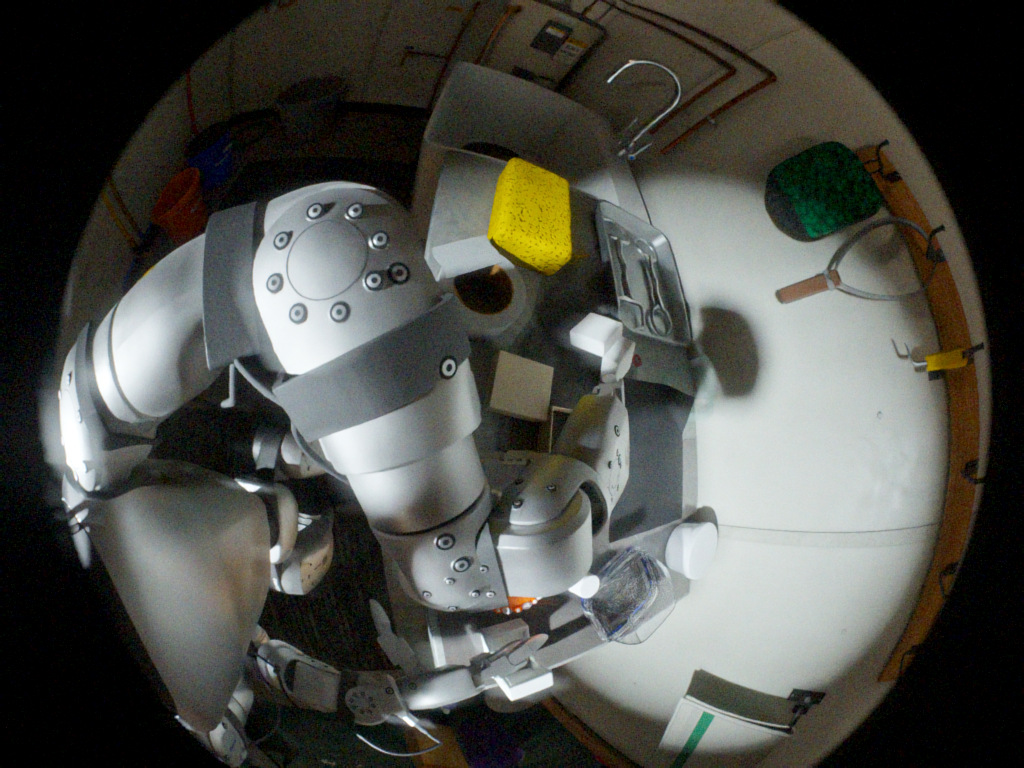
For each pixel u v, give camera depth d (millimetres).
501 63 755
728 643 386
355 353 70
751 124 323
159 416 55
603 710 645
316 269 67
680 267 619
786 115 223
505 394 360
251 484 298
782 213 300
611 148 656
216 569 101
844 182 157
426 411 91
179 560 65
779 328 405
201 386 71
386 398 80
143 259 420
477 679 192
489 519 128
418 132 1335
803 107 165
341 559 918
